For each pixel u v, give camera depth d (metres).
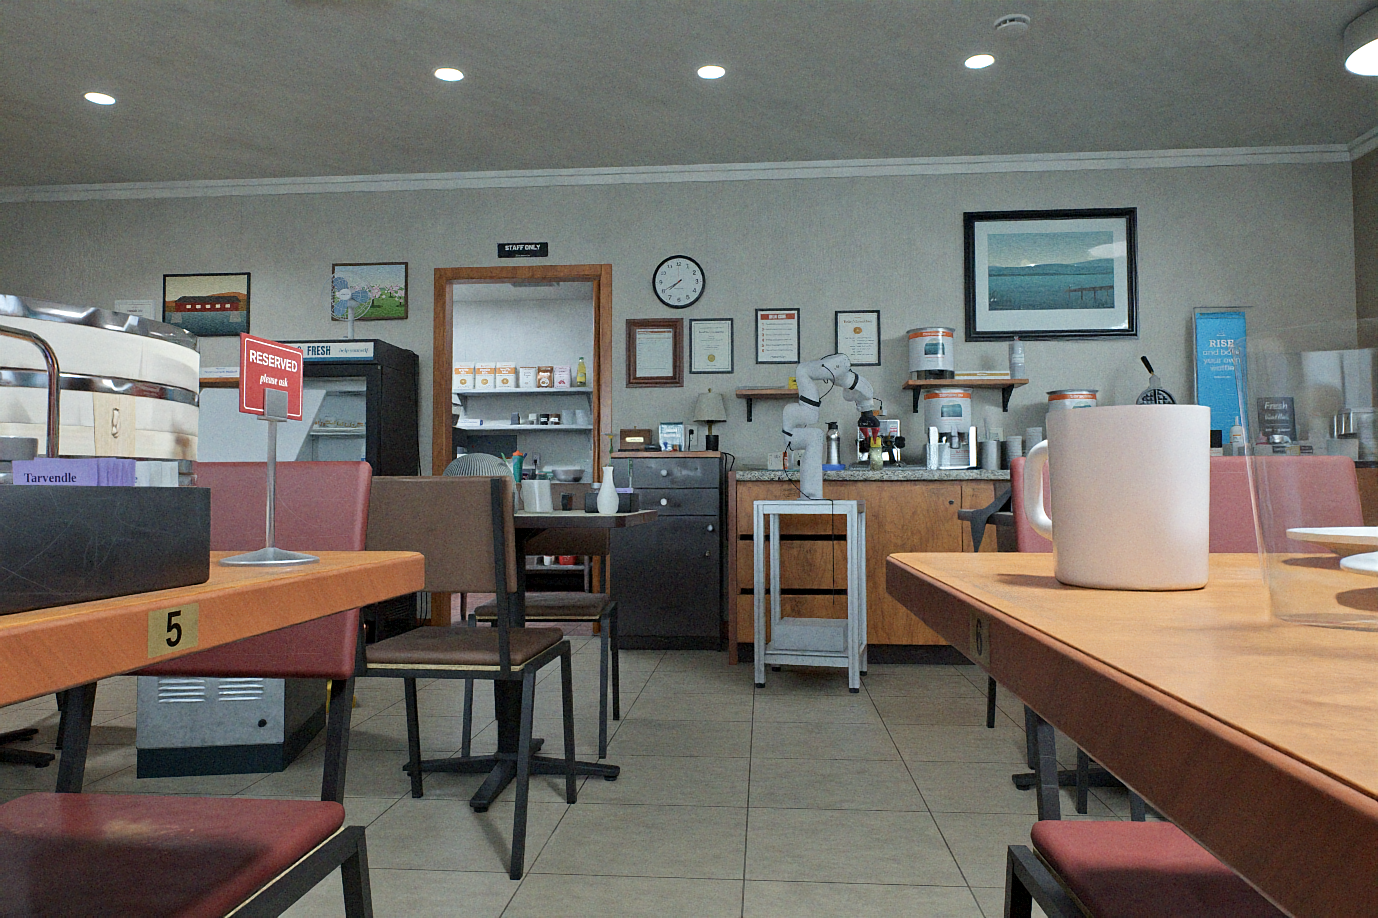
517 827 1.993
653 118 4.658
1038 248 5.164
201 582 0.534
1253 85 4.299
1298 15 3.669
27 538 0.407
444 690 3.874
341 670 1.089
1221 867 0.869
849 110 4.567
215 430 2.968
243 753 2.722
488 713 3.464
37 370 0.591
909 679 4.078
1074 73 4.171
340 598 0.652
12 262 5.677
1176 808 0.228
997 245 5.184
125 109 4.532
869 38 3.845
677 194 5.356
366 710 3.518
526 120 4.678
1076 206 5.168
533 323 8.487
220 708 2.717
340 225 5.515
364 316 5.471
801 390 4.054
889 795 2.510
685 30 3.775
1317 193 5.066
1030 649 0.352
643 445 5.175
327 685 3.539
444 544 2.053
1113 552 0.487
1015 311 5.161
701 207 5.341
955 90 4.344
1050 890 0.886
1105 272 5.130
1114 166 5.143
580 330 8.449
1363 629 0.346
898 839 2.190
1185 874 0.854
